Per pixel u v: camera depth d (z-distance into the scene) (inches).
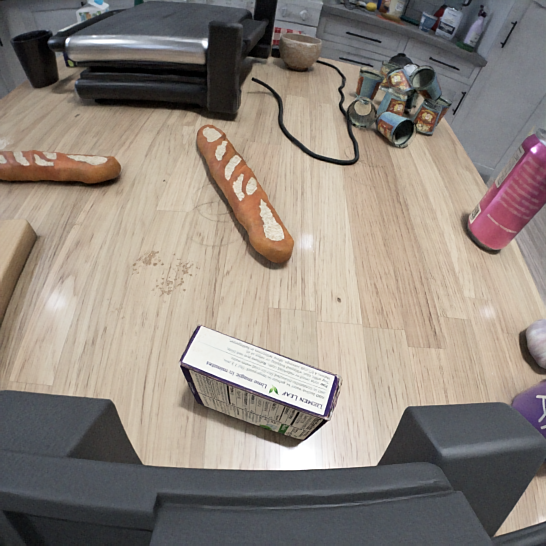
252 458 8.23
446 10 49.92
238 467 8.02
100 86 13.04
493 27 50.63
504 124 69.86
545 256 83.51
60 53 44.18
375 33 51.58
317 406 6.46
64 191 10.75
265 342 9.93
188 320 9.61
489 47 53.07
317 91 20.14
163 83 13.72
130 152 12.70
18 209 9.78
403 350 11.05
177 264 10.46
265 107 17.21
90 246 9.90
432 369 10.99
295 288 11.16
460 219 15.98
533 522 9.09
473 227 14.83
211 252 11.03
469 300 13.12
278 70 20.98
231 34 11.31
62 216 10.17
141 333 9.01
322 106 18.91
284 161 14.67
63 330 8.32
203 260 10.79
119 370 8.32
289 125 16.61
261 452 8.37
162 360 8.82
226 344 6.57
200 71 14.17
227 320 9.96
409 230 14.30
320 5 45.15
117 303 9.23
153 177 12.21
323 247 12.41
